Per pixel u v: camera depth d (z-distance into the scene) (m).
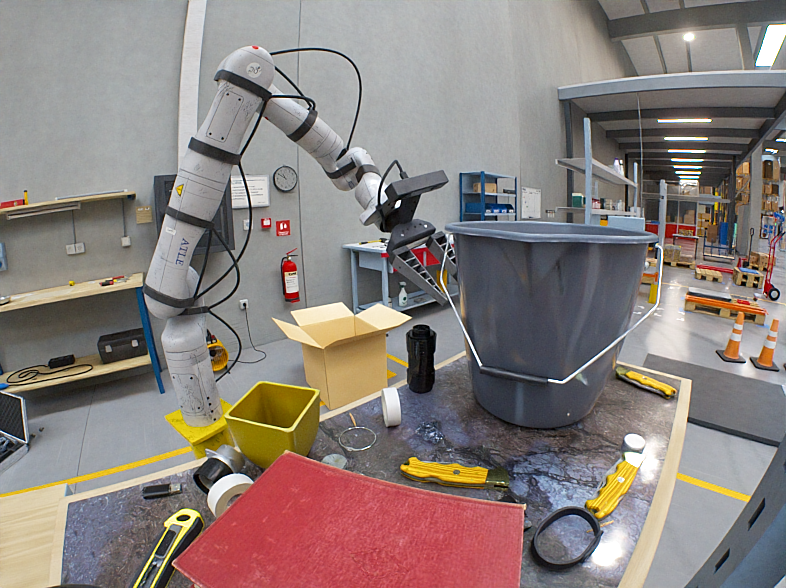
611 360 0.361
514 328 0.365
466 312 0.438
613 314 0.328
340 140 0.643
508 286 0.356
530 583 0.193
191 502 0.276
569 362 0.347
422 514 0.186
